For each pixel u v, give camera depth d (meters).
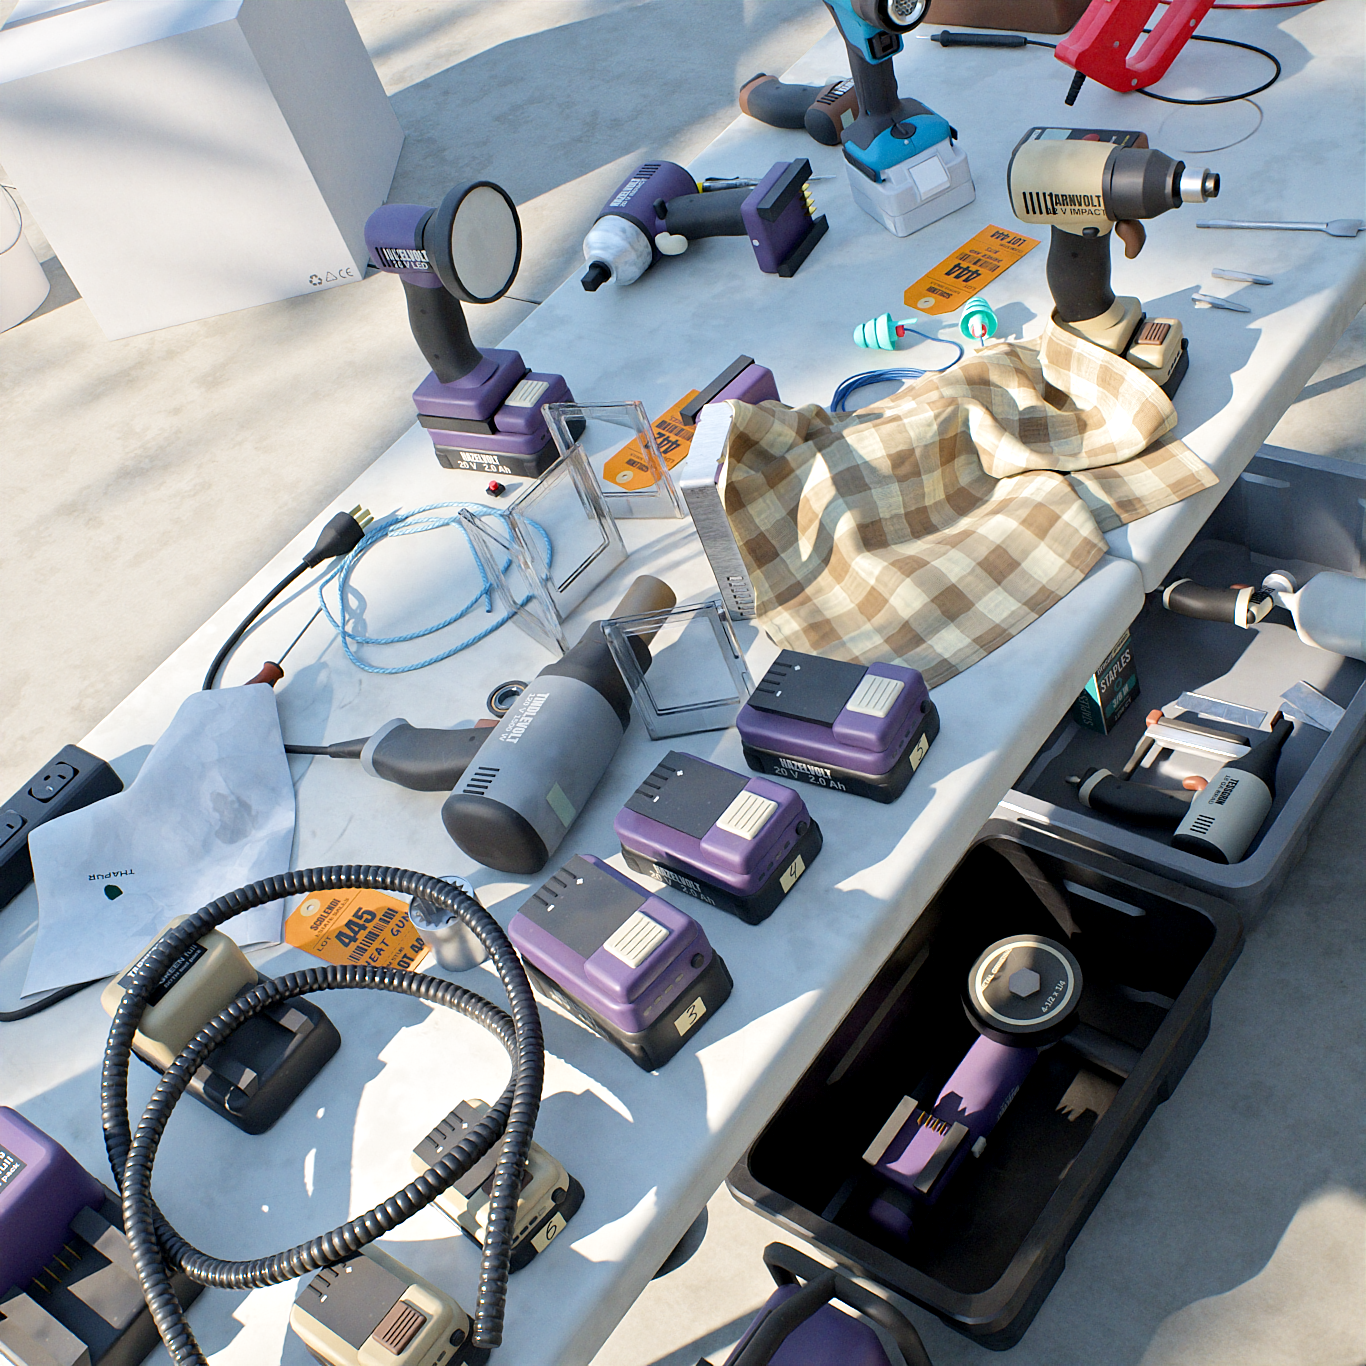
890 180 1.649
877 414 1.407
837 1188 1.872
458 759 1.304
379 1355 0.979
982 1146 1.833
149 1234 1.073
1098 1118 1.854
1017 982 1.881
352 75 3.571
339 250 3.401
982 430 1.382
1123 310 1.404
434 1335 0.986
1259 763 2.026
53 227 3.389
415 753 1.327
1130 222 1.335
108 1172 1.198
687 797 1.199
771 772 1.266
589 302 1.749
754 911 1.174
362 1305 1.006
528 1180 1.044
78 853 1.356
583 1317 1.038
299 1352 1.068
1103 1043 1.862
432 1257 1.086
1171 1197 1.781
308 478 3.046
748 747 1.259
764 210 1.636
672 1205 1.075
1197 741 2.101
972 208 1.674
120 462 3.248
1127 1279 1.738
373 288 3.413
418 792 1.358
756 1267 1.854
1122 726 2.191
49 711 2.813
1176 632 2.268
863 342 1.554
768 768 1.264
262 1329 1.085
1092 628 1.286
